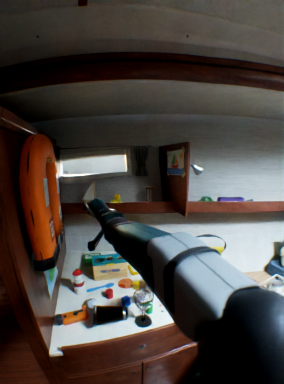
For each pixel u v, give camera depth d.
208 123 1.244
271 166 1.185
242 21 0.467
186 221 1.242
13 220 0.417
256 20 0.445
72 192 1.228
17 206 0.452
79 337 0.564
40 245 0.472
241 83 0.642
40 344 0.476
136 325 0.630
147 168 1.247
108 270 0.913
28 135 0.535
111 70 0.619
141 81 0.654
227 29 0.515
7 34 0.500
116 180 1.238
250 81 0.630
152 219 1.251
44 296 0.582
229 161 1.214
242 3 0.390
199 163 1.231
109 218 0.462
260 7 0.385
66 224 1.246
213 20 0.483
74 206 1.053
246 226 1.205
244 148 1.211
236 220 1.211
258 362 0.072
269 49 0.564
